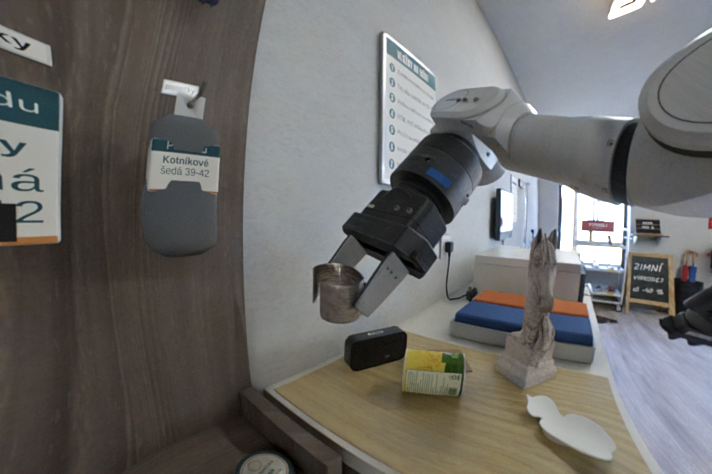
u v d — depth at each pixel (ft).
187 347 1.063
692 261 8.391
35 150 0.514
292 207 1.605
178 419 0.987
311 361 1.745
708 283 8.311
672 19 4.675
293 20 1.498
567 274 2.586
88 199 0.754
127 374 0.843
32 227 0.515
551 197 12.469
